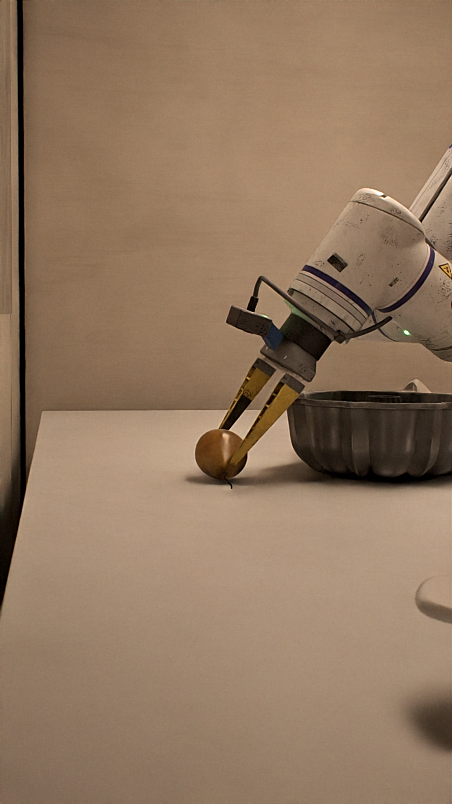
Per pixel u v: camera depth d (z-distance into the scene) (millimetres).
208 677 577
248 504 1105
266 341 1254
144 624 674
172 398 2300
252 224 2294
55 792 437
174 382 2297
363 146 2319
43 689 556
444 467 1260
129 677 576
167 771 458
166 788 442
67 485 1214
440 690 561
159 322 2280
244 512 1060
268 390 2333
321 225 2319
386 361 2371
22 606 713
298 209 2308
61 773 455
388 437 1223
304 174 2303
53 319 2243
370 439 1233
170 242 2269
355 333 1238
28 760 468
